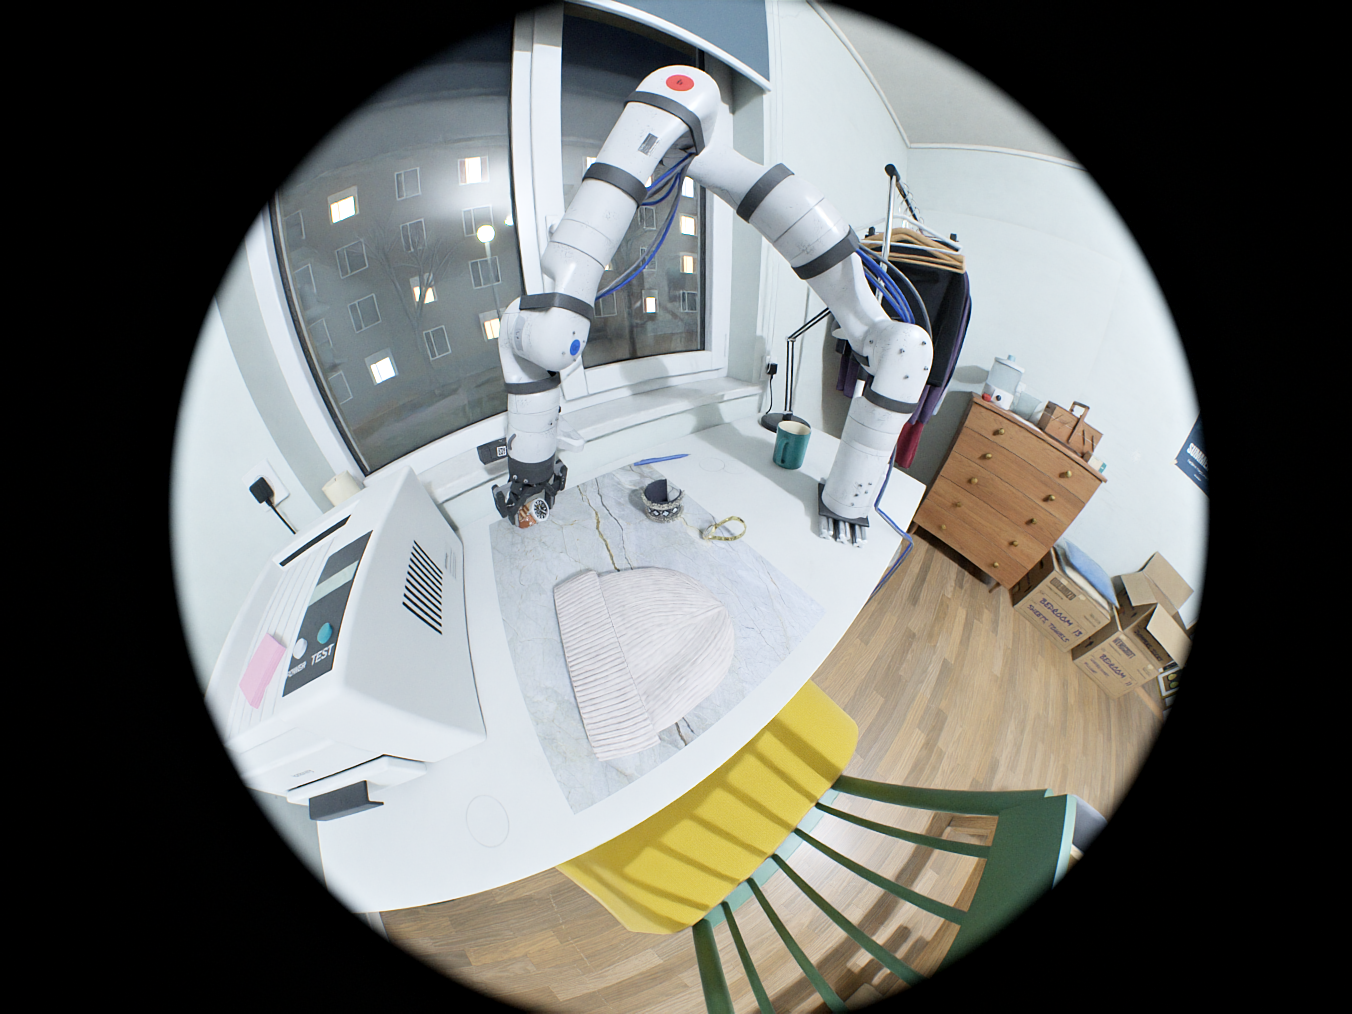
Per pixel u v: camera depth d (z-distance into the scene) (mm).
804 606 331
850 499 405
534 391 254
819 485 504
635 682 235
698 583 330
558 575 373
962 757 455
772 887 303
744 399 828
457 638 244
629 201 154
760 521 464
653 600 303
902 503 500
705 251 566
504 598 335
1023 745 352
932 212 600
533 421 280
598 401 652
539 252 349
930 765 484
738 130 304
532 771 172
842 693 783
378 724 83
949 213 531
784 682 257
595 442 591
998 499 825
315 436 213
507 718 211
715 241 530
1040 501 622
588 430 534
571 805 152
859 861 309
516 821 127
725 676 267
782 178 144
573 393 578
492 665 257
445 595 265
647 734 195
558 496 525
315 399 189
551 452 341
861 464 361
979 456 860
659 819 260
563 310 195
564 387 556
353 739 66
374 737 82
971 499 961
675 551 412
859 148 371
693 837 243
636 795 169
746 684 258
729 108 251
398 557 190
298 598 108
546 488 412
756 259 556
